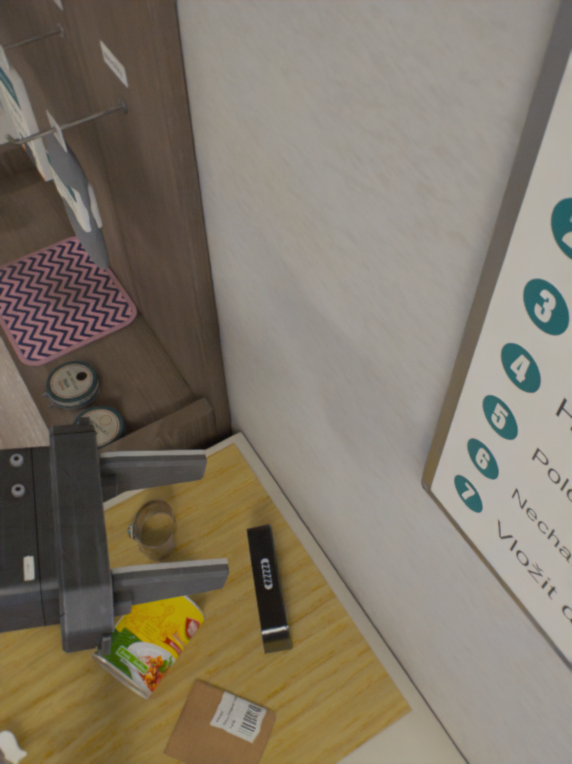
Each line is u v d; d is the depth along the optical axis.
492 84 0.316
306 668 0.838
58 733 0.802
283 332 0.692
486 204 0.354
